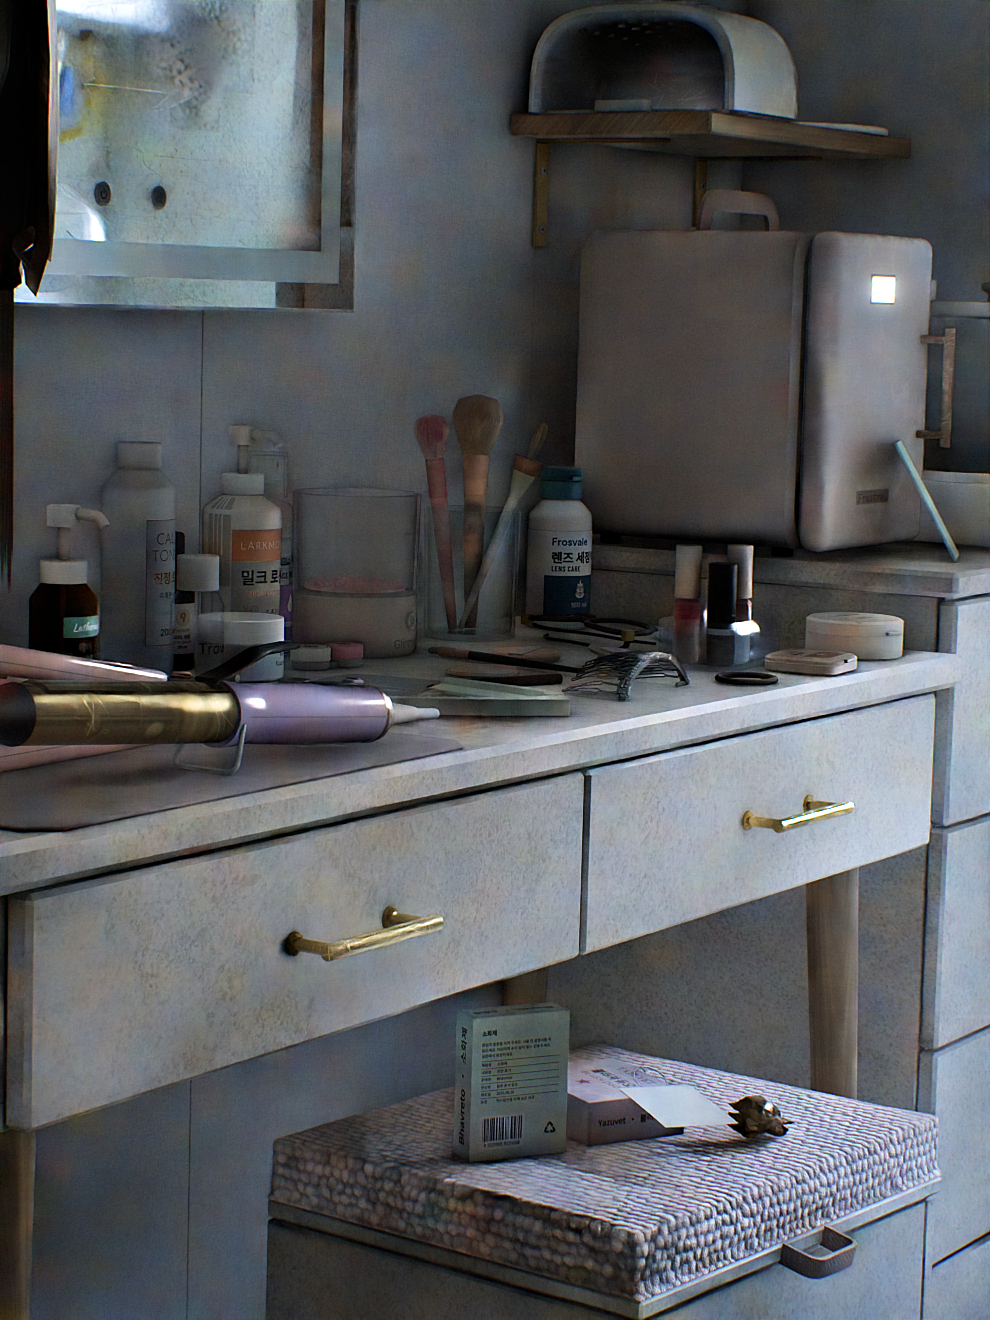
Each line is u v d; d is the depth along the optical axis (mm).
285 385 2300
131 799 1529
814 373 2400
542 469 2406
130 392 2147
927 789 2290
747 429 2437
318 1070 2416
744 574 2178
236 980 1576
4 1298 1508
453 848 1741
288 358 2301
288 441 2310
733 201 2515
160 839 1505
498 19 2503
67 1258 2173
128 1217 2228
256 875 1583
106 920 1482
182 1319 2294
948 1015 2400
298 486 2325
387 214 2393
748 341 2430
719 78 2619
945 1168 2422
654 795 1935
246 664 1636
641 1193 1864
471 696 1978
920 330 2519
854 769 2180
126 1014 1502
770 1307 1911
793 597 2423
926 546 2603
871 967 2412
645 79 2647
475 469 2344
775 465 2426
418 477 2462
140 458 2005
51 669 1626
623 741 1885
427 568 2485
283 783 1598
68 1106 1471
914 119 2774
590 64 2595
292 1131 2394
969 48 2739
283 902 1605
